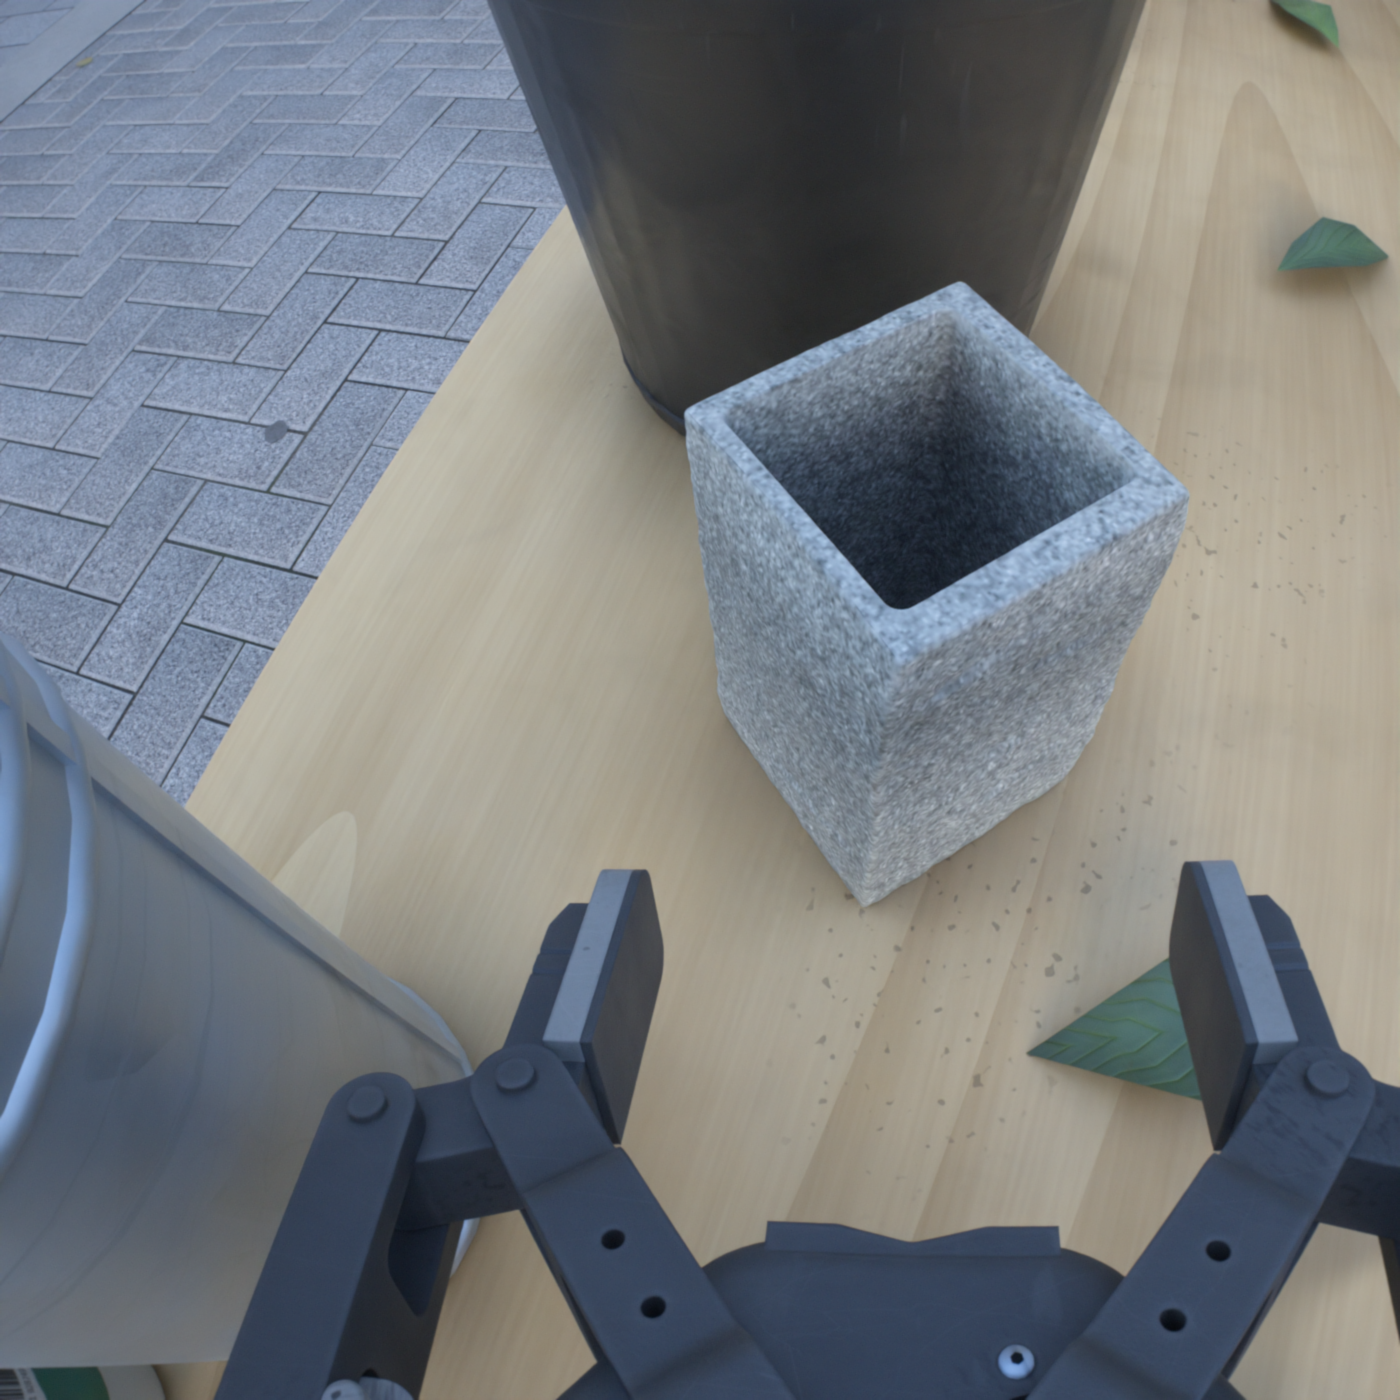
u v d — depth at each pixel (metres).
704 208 0.230
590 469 0.335
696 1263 0.098
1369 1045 0.225
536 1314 0.216
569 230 0.402
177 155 1.900
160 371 1.542
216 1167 0.121
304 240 1.673
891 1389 0.090
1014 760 0.224
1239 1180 0.096
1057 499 0.198
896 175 0.214
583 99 0.218
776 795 0.273
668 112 0.207
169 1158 0.111
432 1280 0.125
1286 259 0.347
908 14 0.176
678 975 0.252
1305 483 0.308
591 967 0.145
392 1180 0.117
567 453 0.340
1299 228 0.371
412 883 0.270
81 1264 0.103
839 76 0.190
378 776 0.287
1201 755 0.266
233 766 0.293
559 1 0.191
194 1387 0.211
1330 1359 0.192
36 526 1.403
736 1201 0.225
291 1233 0.111
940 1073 0.234
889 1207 0.221
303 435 1.432
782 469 0.208
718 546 0.209
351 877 0.272
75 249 1.772
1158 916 0.247
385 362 1.484
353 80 1.962
